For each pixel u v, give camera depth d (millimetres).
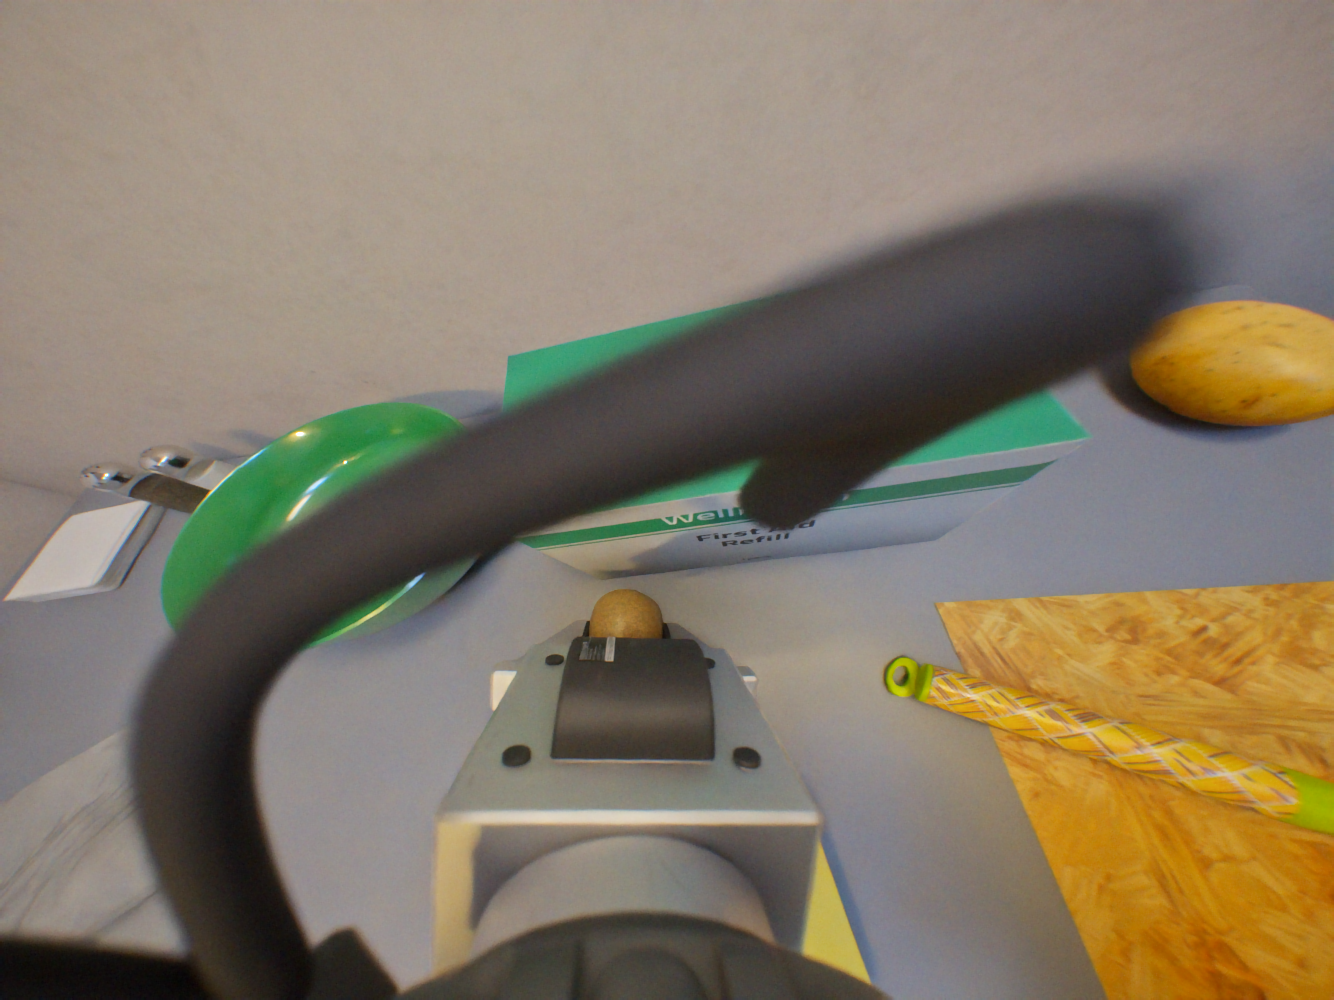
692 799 79
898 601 219
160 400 356
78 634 359
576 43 158
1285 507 201
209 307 267
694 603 245
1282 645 175
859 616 220
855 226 230
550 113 178
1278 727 163
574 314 282
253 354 308
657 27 155
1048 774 171
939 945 155
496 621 270
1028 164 203
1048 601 203
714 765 89
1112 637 190
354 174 198
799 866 77
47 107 171
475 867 74
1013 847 163
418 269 246
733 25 155
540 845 74
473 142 187
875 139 191
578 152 192
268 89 168
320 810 233
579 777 84
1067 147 197
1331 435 212
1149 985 139
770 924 79
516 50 159
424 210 214
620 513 152
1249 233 242
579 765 87
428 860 208
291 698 276
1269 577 188
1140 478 223
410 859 210
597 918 57
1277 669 172
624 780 83
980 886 160
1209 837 153
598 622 207
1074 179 210
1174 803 159
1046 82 174
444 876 74
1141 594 196
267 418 387
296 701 274
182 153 188
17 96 167
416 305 271
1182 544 203
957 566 222
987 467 136
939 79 172
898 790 180
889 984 153
